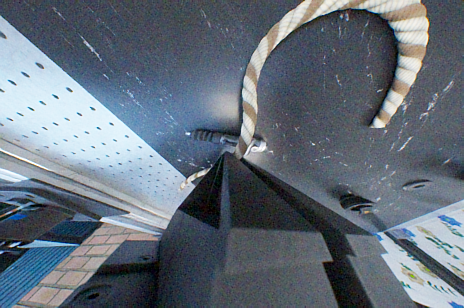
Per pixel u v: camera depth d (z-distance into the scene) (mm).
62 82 102
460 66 91
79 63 91
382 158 167
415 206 295
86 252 781
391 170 187
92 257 728
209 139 124
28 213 172
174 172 199
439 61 89
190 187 237
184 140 146
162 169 193
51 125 134
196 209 62
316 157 167
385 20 74
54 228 1504
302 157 167
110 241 808
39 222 172
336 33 79
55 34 80
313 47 84
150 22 76
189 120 126
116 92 106
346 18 74
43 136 146
